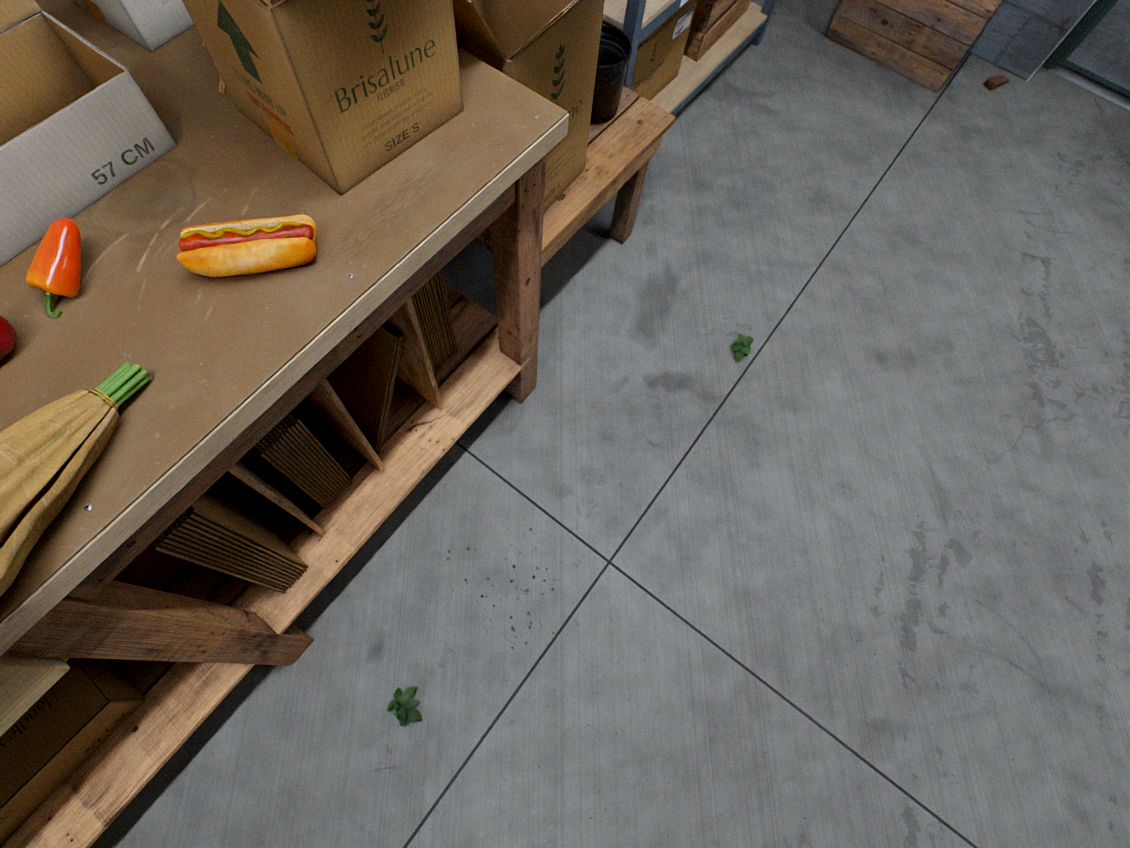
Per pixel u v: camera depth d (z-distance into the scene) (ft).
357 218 2.392
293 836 3.954
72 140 2.146
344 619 4.524
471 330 4.784
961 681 4.642
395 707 4.252
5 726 2.093
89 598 2.142
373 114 2.288
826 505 5.156
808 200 6.585
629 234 6.141
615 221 5.938
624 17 4.781
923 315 6.054
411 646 4.480
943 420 5.575
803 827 4.175
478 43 2.893
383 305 2.617
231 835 3.933
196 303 2.186
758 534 5.012
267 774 4.085
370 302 2.319
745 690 4.513
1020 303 6.205
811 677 4.581
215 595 3.853
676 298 5.926
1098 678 4.721
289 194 2.419
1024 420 5.635
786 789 4.263
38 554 1.797
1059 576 5.039
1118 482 5.437
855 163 6.873
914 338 5.930
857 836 4.174
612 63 4.604
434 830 4.022
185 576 3.887
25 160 2.062
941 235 6.513
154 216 2.331
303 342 2.150
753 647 4.643
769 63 7.495
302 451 3.419
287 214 2.377
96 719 3.266
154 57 2.689
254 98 2.341
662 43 5.872
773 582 4.858
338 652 4.428
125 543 2.130
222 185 2.416
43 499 1.692
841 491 5.218
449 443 4.385
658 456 5.235
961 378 5.777
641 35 4.887
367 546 4.756
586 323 5.736
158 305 2.172
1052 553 5.117
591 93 3.860
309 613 4.523
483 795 4.124
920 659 4.688
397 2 2.053
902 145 7.052
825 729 4.439
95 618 2.208
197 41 2.749
